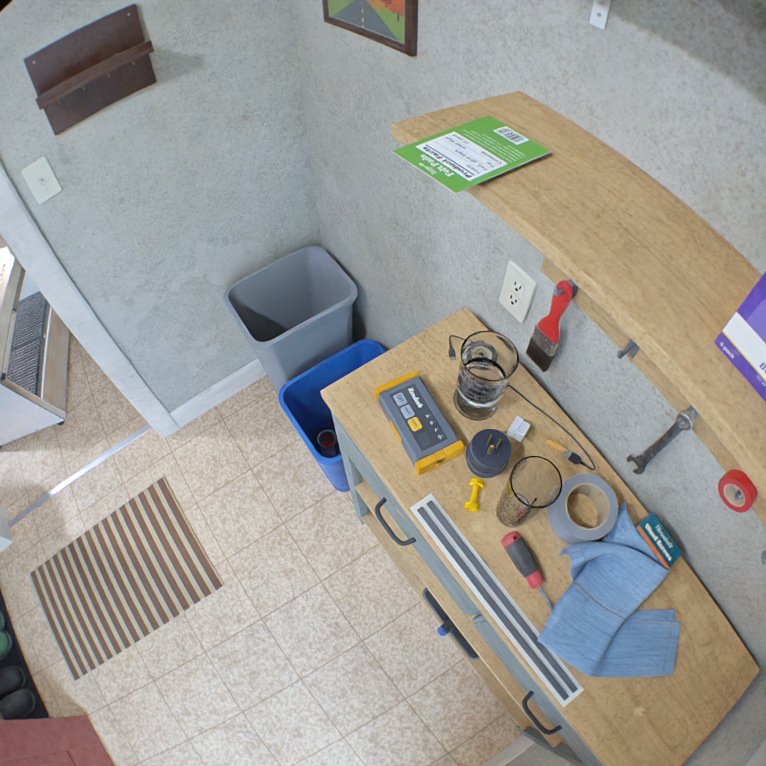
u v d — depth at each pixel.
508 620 0.717
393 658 1.489
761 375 0.325
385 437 0.869
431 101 0.726
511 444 0.862
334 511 1.724
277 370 1.506
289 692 1.429
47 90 0.652
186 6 0.707
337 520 1.709
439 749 1.338
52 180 0.834
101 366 1.365
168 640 1.491
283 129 1.155
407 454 0.846
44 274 0.991
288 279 1.574
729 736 0.558
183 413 1.819
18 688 1.305
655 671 0.658
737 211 0.395
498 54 0.540
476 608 0.777
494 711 1.396
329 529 1.694
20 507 1.691
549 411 0.891
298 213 1.441
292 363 1.517
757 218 0.376
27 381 1.773
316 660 1.484
